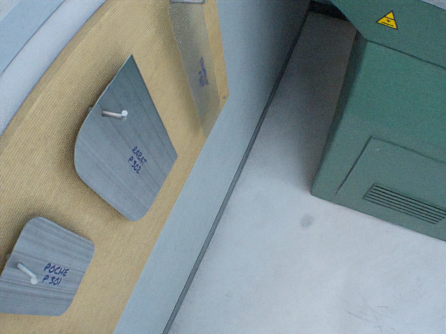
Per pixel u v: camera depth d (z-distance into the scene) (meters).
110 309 0.550
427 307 1.043
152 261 0.738
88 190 0.387
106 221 0.452
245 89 1.000
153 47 0.414
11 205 0.269
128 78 0.351
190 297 1.175
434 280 1.083
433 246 1.141
